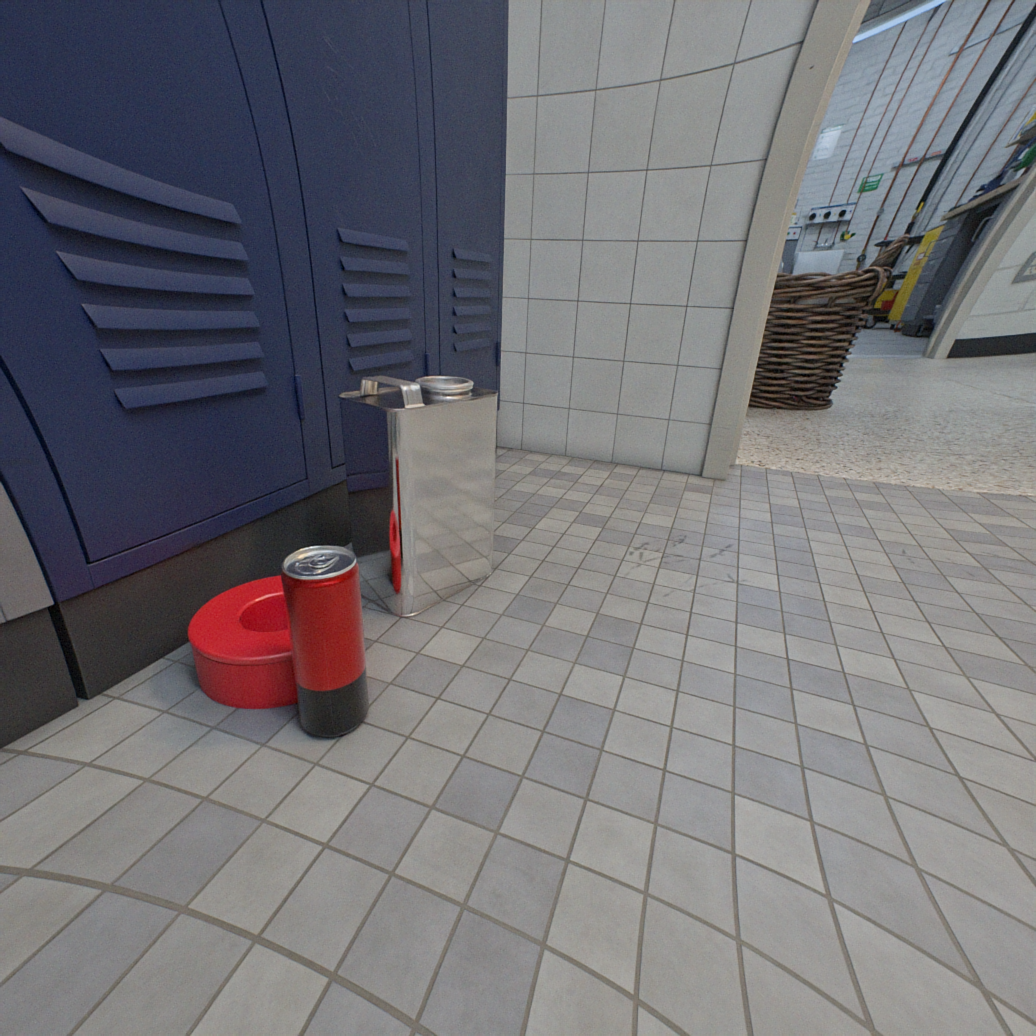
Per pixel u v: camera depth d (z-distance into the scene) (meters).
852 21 1.008
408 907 0.352
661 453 1.215
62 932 0.360
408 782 0.434
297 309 0.640
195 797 0.420
